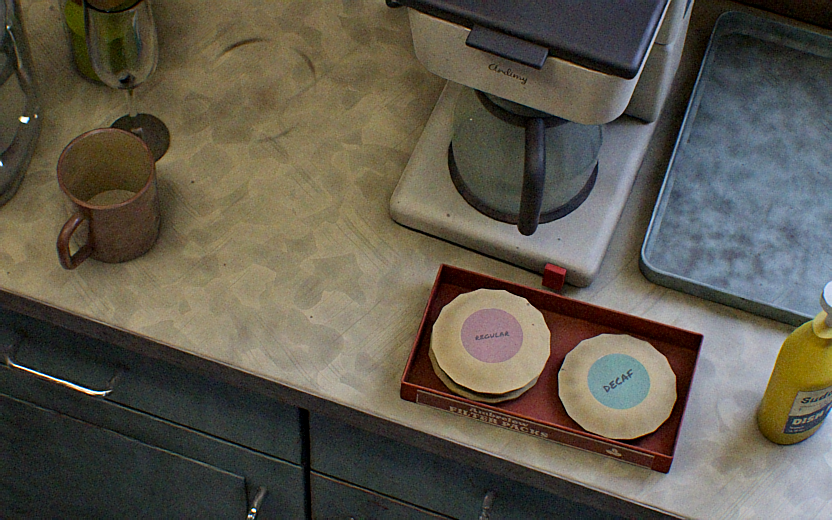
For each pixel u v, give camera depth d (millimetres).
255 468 1887
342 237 1742
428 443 1661
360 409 1657
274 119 1807
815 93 1834
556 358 1682
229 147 1789
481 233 1705
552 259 1693
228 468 1909
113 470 2008
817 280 1728
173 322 1693
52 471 2069
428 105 1819
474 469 1724
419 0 1473
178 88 1822
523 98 1534
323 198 1763
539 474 1636
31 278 1713
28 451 2047
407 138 1799
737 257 1738
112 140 1694
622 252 1741
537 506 1740
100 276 1715
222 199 1760
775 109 1823
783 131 1810
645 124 1766
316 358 1679
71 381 1791
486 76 1527
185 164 1778
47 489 2117
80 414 1928
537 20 1462
